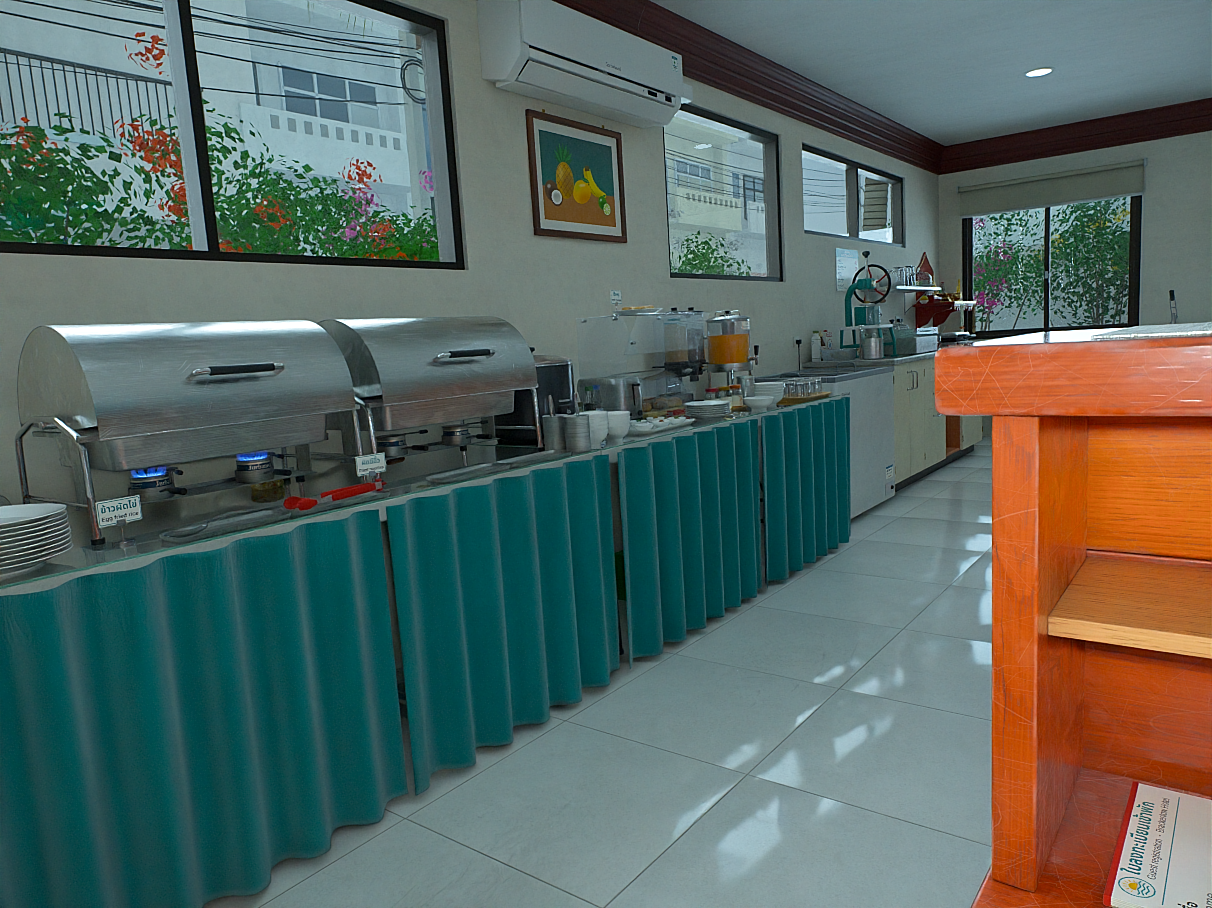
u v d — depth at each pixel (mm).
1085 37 4833
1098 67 5448
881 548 4175
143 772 1559
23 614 1401
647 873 1757
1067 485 548
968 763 2111
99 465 1816
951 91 5804
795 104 5323
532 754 2298
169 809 1579
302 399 2040
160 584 1598
